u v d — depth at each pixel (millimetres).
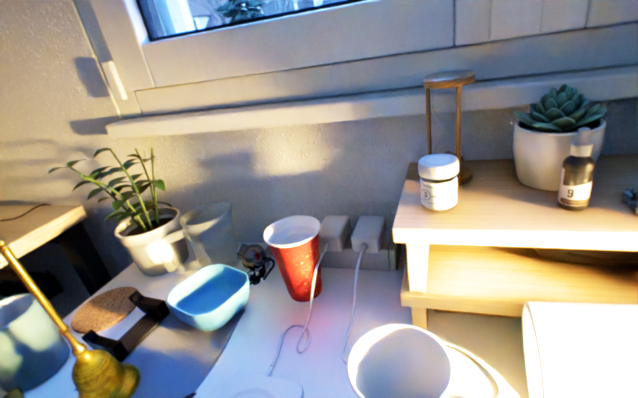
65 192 796
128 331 498
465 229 339
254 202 653
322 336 450
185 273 626
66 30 595
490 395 350
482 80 458
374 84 497
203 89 578
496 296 378
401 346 307
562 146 345
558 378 256
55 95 669
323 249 516
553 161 355
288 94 540
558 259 395
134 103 631
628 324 263
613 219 317
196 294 538
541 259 419
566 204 338
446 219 360
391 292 502
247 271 602
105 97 638
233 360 437
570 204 335
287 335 460
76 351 382
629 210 326
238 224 691
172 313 532
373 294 504
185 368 436
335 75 506
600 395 245
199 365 437
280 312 500
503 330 415
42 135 730
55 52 623
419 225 358
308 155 575
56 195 810
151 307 511
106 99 639
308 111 497
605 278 377
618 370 246
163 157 665
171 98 603
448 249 464
